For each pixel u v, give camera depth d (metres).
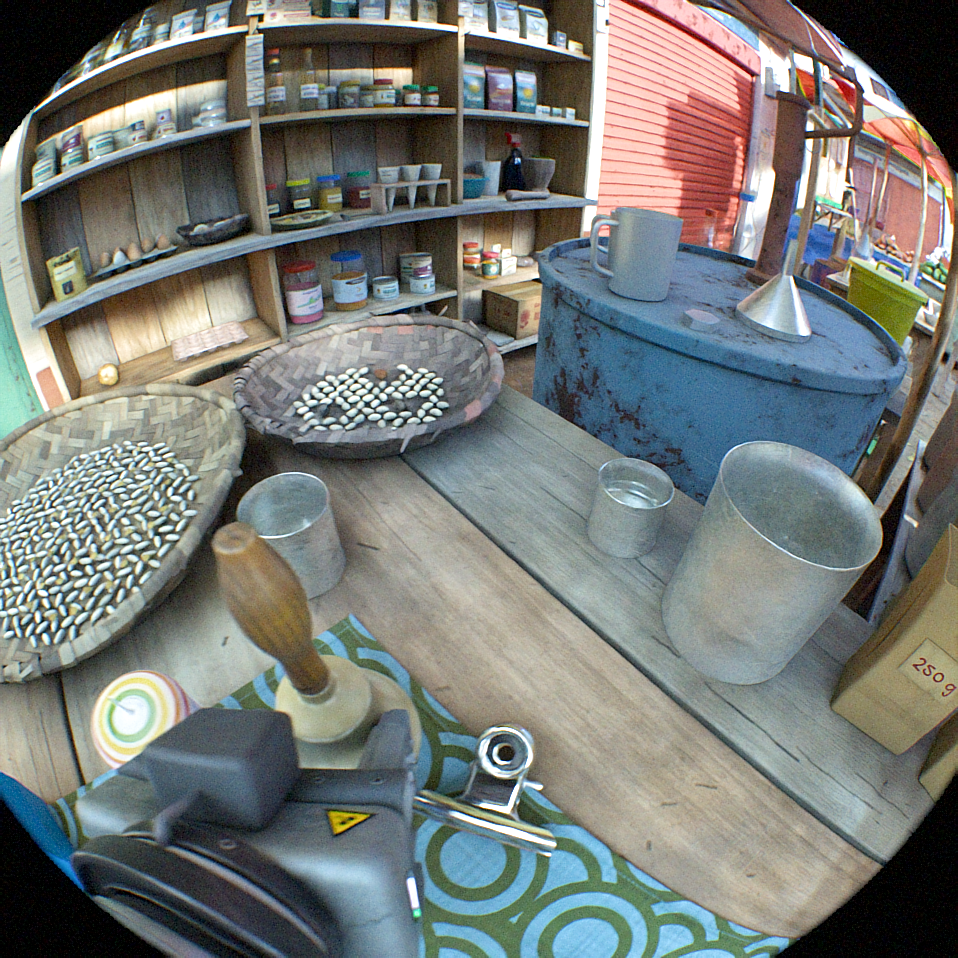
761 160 3.336
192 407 0.438
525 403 0.493
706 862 0.167
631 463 0.341
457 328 0.524
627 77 2.114
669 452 0.511
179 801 0.077
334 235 1.635
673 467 0.518
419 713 0.238
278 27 0.857
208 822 0.084
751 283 0.676
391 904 0.077
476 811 0.186
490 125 1.744
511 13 1.221
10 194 0.760
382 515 0.362
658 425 0.503
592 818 0.194
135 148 0.838
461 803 0.189
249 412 0.378
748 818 0.181
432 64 1.314
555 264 0.660
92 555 0.301
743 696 0.240
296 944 0.054
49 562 0.299
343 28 1.001
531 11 1.274
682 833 0.182
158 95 0.939
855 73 4.005
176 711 0.156
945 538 0.167
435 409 0.460
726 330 0.483
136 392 0.444
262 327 1.518
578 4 1.351
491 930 0.148
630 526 0.310
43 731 0.192
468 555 0.332
